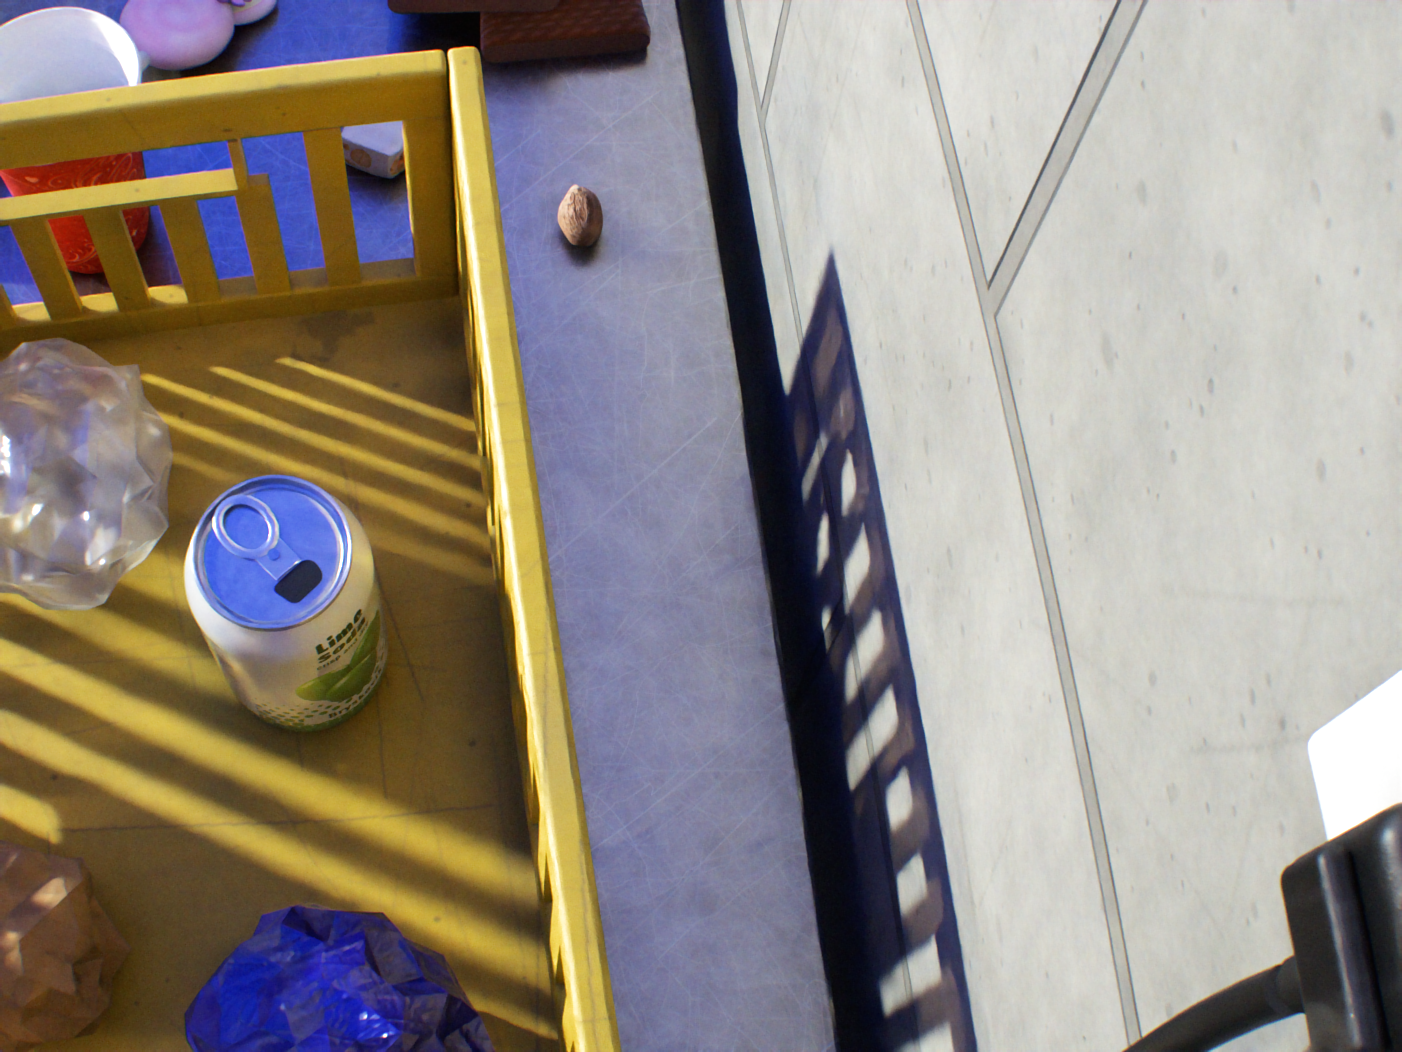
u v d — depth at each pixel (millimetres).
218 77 591
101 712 658
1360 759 262
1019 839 474
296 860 643
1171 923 367
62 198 634
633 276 769
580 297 762
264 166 777
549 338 753
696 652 702
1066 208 399
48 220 697
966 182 474
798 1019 647
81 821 640
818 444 700
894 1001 639
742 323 852
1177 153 333
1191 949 356
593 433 737
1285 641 306
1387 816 218
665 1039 640
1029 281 431
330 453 709
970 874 526
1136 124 352
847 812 700
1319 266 280
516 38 797
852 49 586
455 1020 583
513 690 657
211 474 701
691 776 682
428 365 729
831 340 661
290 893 637
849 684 679
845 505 661
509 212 777
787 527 781
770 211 757
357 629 588
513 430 546
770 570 832
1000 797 490
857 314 615
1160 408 355
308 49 805
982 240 465
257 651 568
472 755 665
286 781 654
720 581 715
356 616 579
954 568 520
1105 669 400
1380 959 215
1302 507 295
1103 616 399
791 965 655
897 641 597
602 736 685
